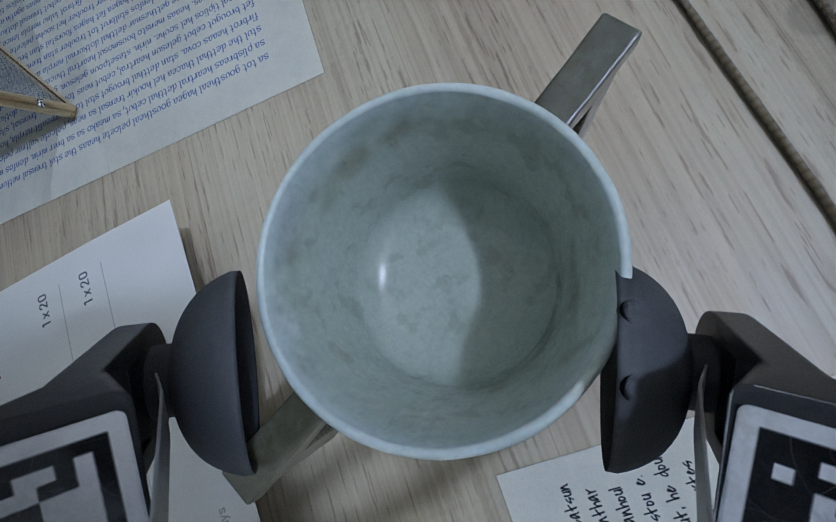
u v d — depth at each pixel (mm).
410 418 84
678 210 120
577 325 81
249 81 165
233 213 157
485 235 123
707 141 121
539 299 114
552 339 92
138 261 130
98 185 175
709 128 122
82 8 196
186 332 68
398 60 151
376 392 92
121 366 62
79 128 183
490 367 113
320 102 156
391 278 127
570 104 81
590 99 81
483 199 121
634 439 62
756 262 113
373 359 108
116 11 190
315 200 97
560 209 91
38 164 186
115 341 66
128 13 188
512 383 90
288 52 163
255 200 155
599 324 73
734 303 113
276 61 164
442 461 124
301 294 96
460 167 108
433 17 150
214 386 63
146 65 180
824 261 110
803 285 110
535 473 117
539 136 82
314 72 158
